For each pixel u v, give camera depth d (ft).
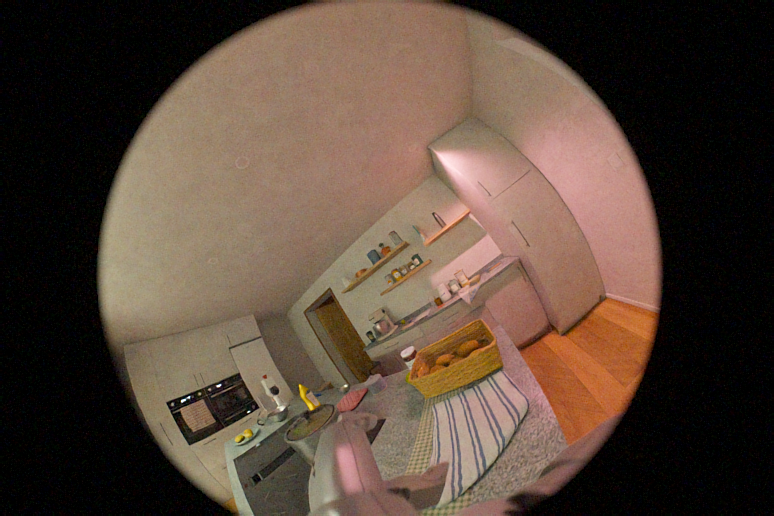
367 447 0.235
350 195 4.481
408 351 2.023
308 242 5.328
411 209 6.272
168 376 1.930
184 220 1.586
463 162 3.535
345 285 7.435
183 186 1.174
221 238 2.662
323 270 8.290
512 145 2.818
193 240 2.043
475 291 4.218
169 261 1.731
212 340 4.531
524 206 2.968
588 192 1.397
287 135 1.894
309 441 0.864
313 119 1.883
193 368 3.106
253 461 0.830
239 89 0.704
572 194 1.936
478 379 1.144
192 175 1.194
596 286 1.965
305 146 2.315
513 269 3.774
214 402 3.022
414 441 0.841
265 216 3.182
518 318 3.742
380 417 1.399
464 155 3.484
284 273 6.035
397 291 6.828
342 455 0.188
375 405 1.715
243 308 5.980
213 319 4.761
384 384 2.092
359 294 7.675
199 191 1.503
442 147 3.715
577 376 1.379
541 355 2.860
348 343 10.664
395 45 0.919
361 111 2.159
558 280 2.668
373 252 6.664
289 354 9.061
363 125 2.506
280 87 1.051
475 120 3.136
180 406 1.682
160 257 1.457
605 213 1.148
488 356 1.092
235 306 5.358
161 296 1.899
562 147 1.383
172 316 2.611
